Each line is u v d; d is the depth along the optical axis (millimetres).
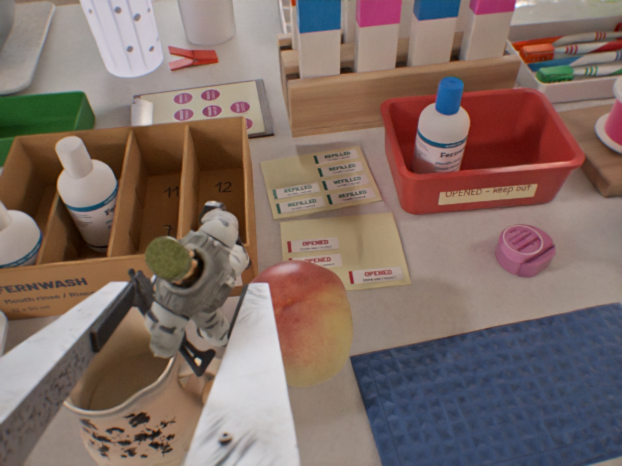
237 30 711
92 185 409
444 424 354
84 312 161
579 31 663
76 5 773
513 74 542
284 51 556
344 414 363
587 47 630
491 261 445
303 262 361
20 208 465
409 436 349
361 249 455
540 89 568
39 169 503
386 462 338
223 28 677
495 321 407
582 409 357
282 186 509
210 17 658
